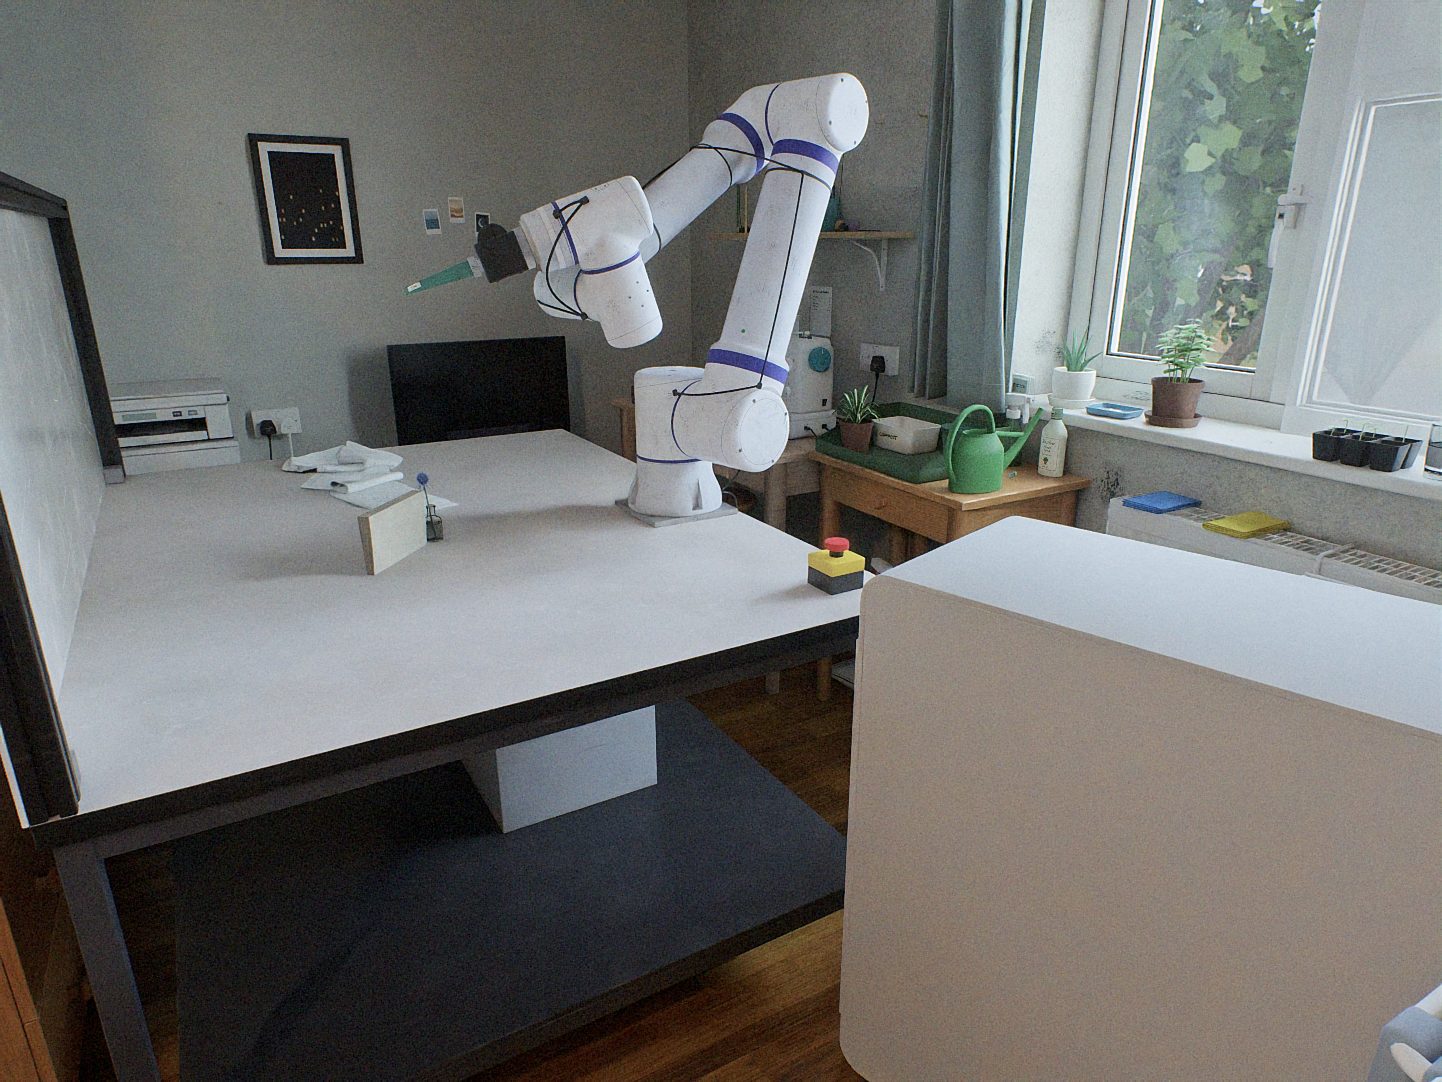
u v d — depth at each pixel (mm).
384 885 1582
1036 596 1125
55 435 1532
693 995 1641
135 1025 1012
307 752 1027
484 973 1392
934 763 1215
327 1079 1216
